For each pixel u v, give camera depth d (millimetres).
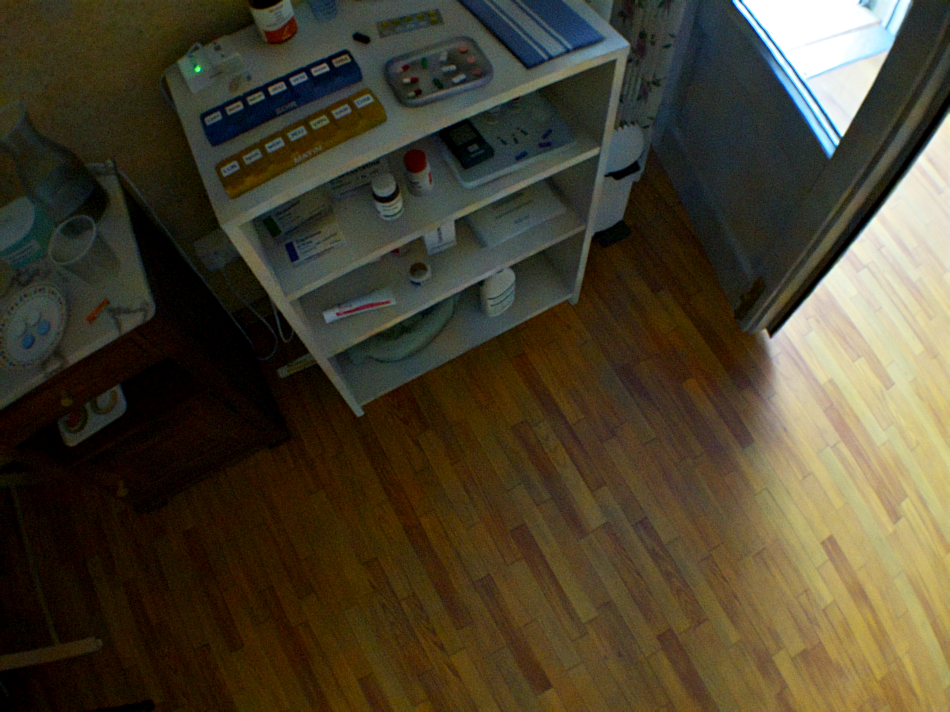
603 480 1385
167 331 892
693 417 1424
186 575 1358
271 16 793
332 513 1395
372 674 1261
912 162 821
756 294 1357
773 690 1183
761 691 1186
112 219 877
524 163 989
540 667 1247
